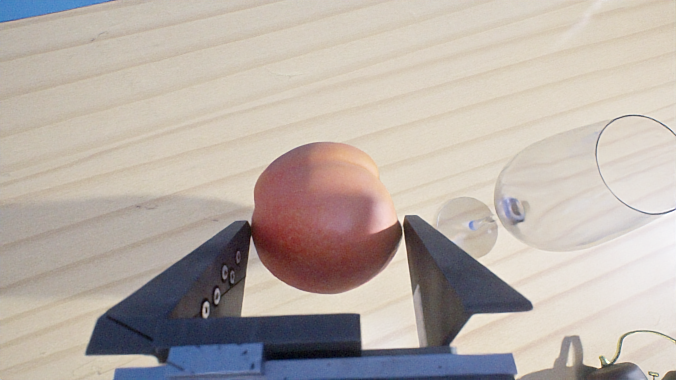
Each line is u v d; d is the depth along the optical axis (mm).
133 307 110
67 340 357
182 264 141
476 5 503
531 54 495
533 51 497
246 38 451
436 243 155
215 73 436
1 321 355
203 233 394
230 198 406
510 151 459
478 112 466
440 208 432
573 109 484
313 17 469
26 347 352
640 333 426
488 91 475
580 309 424
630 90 501
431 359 98
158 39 438
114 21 436
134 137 408
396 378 95
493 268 423
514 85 481
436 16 491
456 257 140
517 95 478
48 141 397
